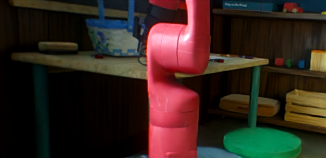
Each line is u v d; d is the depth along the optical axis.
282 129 2.206
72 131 1.239
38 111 1.012
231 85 2.370
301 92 2.149
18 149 1.059
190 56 0.562
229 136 1.031
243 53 2.306
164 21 0.875
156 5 0.840
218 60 1.175
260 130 1.122
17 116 1.042
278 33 2.200
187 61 0.565
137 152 1.605
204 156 0.855
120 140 1.485
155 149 0.596
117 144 1.470
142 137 1.627
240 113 2.073
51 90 1.138
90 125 1.317
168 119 0.581
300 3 2.128
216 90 2.334
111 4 1.332
